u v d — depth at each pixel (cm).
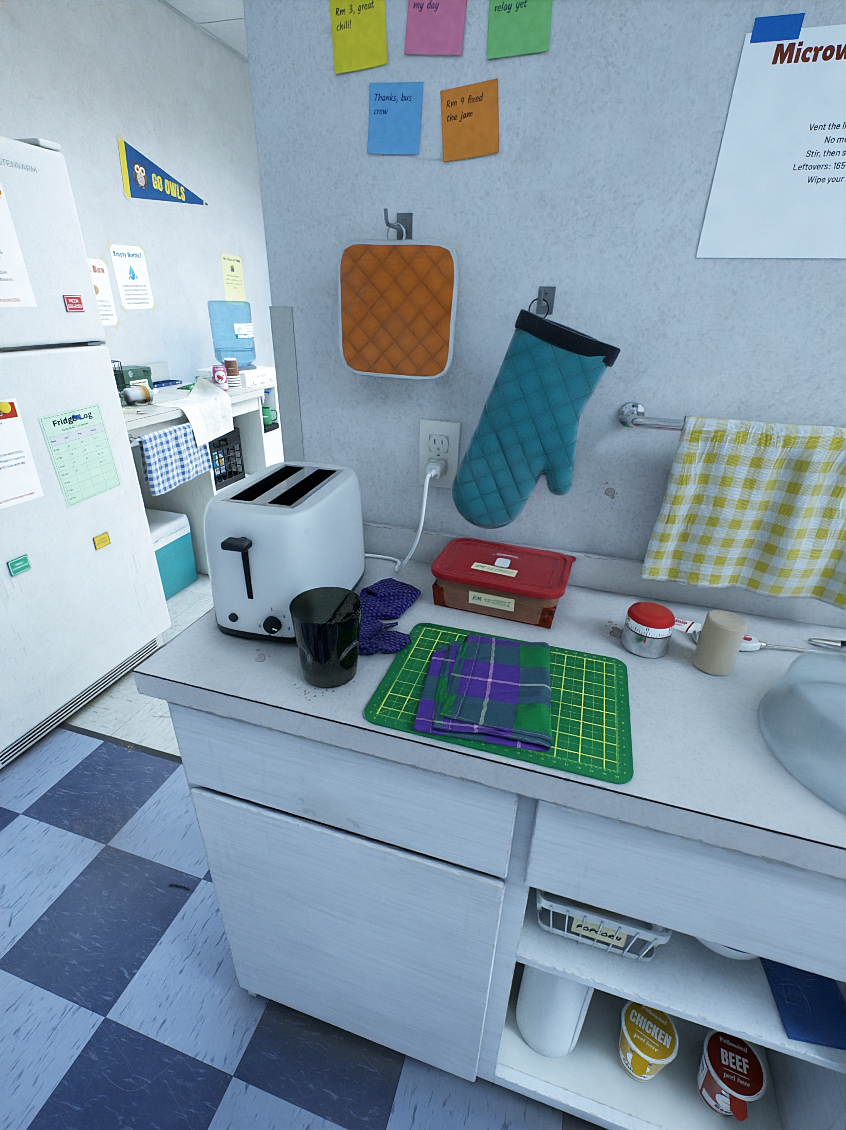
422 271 74.7
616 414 79.1
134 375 251.8
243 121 321.0
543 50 63.9
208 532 68.5
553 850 60.9
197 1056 103.1
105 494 176.7
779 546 73.2
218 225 314.3
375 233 78.3
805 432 67.4
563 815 58.1
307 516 67.7
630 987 75.6
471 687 64.5
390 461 93.2
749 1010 73.5
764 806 51.5
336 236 80.0
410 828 66.9
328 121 73.9
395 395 87.9
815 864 49.4
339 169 76.1
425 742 57.9
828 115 59.3
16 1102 96.6
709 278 68.8
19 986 112.7
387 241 74.4
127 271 259.7
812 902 53.1
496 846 63.5
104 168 240.2
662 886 58.3
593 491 85.0
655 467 80.7
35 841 142.4
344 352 82.9
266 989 100.1
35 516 154.8
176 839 143.9
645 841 56.2
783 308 67.9
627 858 58.0
